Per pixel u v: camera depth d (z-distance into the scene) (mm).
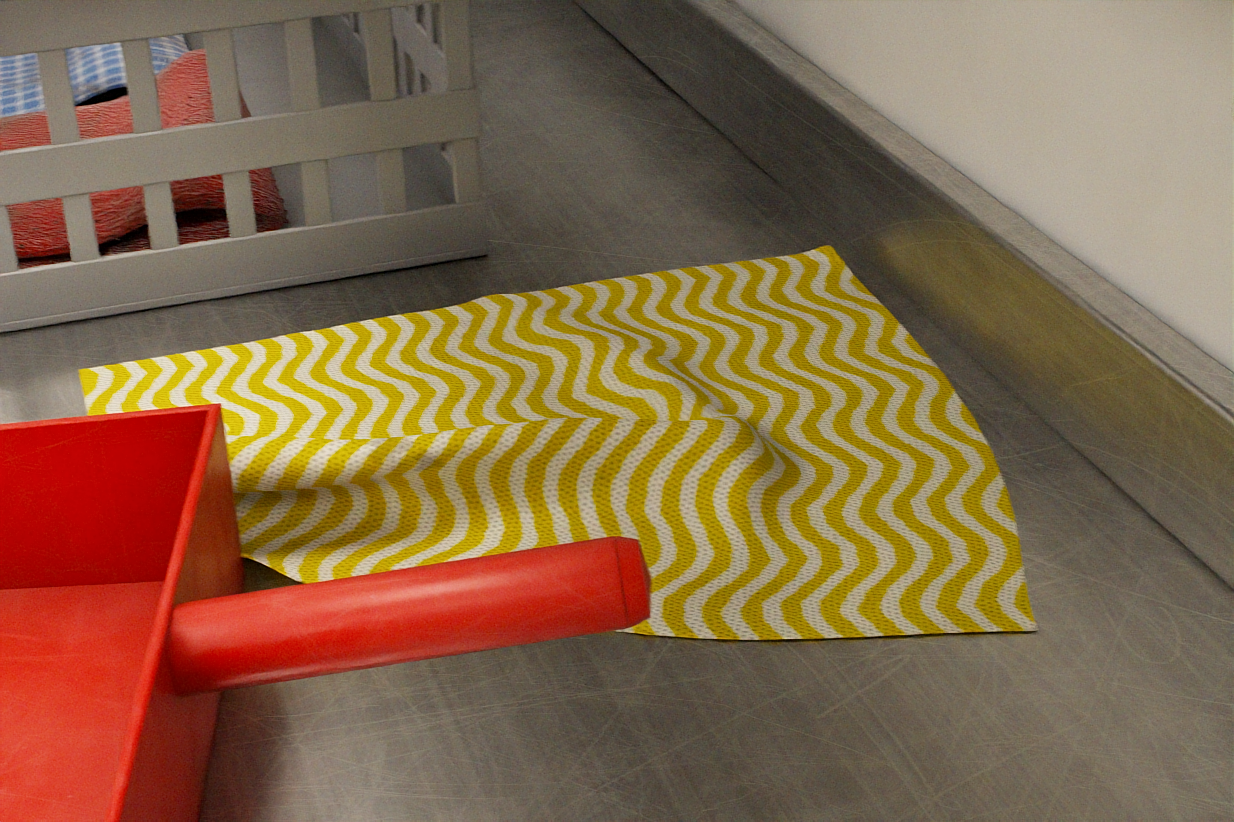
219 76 856
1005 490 727
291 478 683
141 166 862
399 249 917
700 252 928
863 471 742
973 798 577
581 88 1138
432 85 970
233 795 590
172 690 550
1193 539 683
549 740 608
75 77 1119
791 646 647
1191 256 697
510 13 1270
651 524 710
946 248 827
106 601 678
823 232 944
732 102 1038
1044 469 742
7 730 615
